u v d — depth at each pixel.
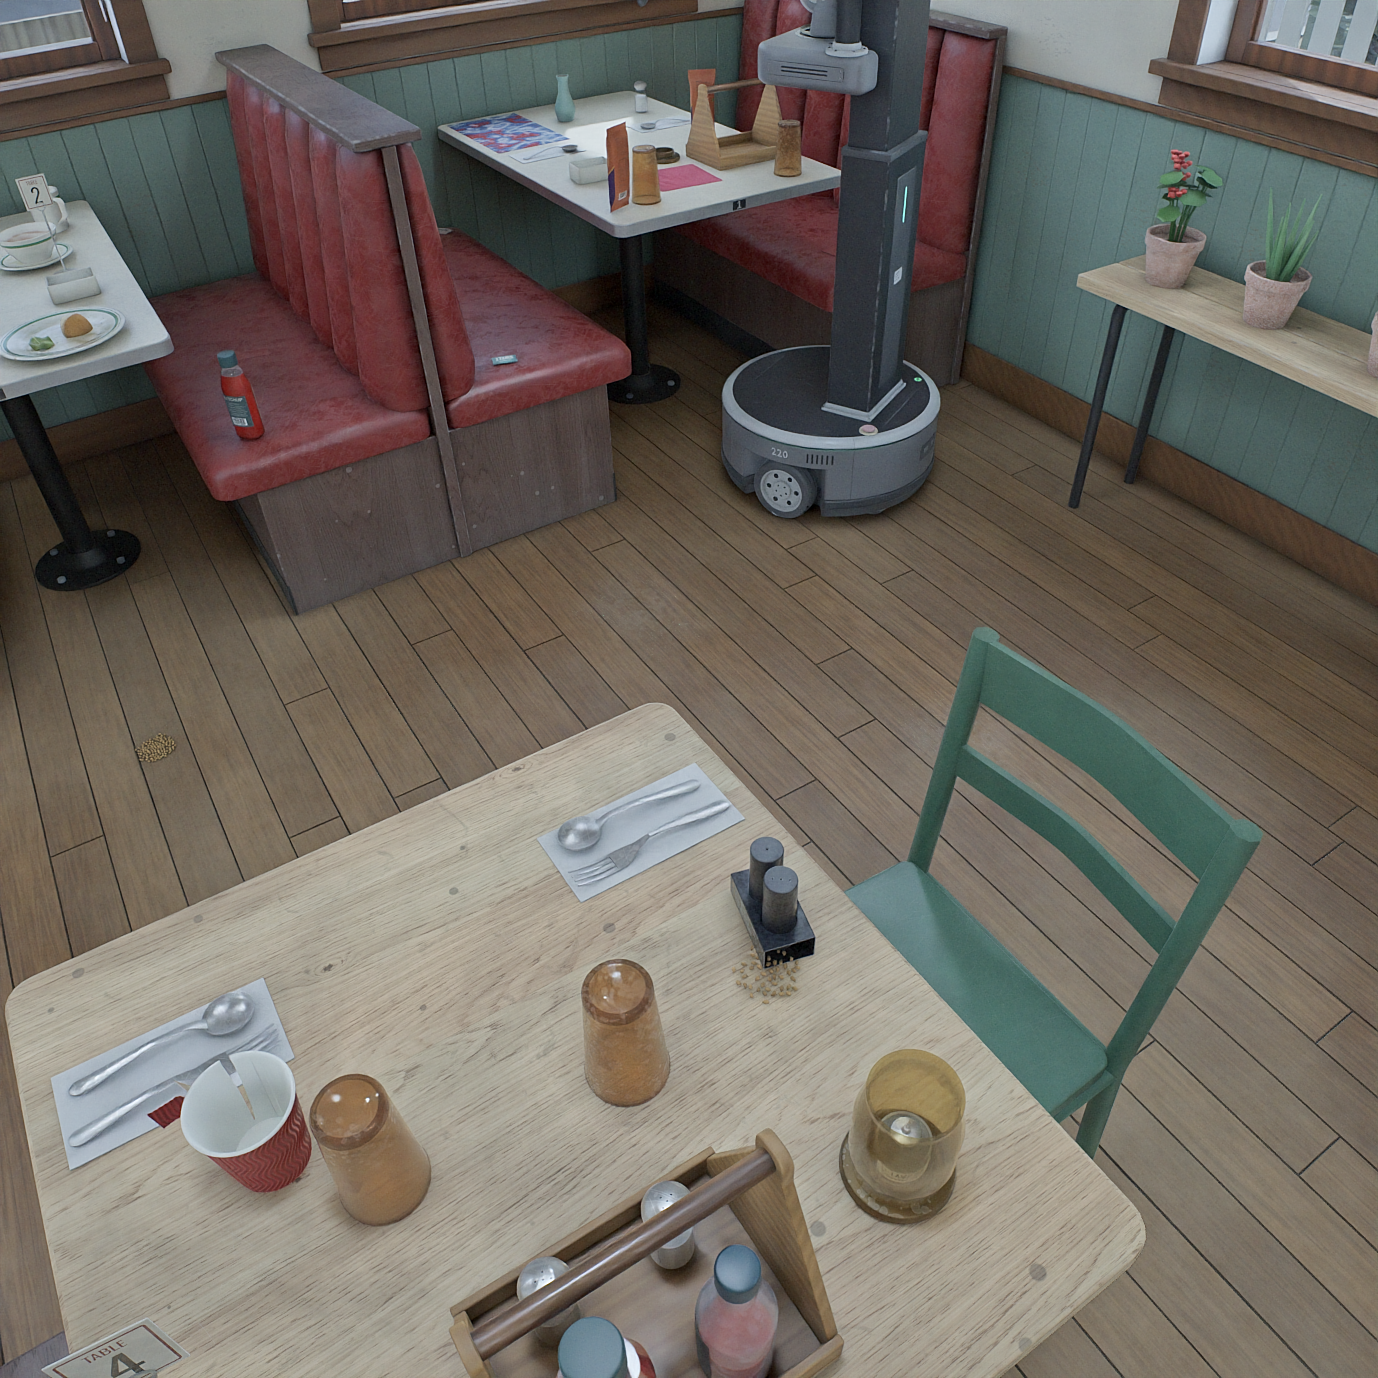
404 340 2.415
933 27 2.963
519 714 2.380
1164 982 1.150
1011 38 2.860
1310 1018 1.770
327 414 2.493
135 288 2.355
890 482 2.827
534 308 2.910
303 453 2.429
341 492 2.545
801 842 2.089
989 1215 0.838
